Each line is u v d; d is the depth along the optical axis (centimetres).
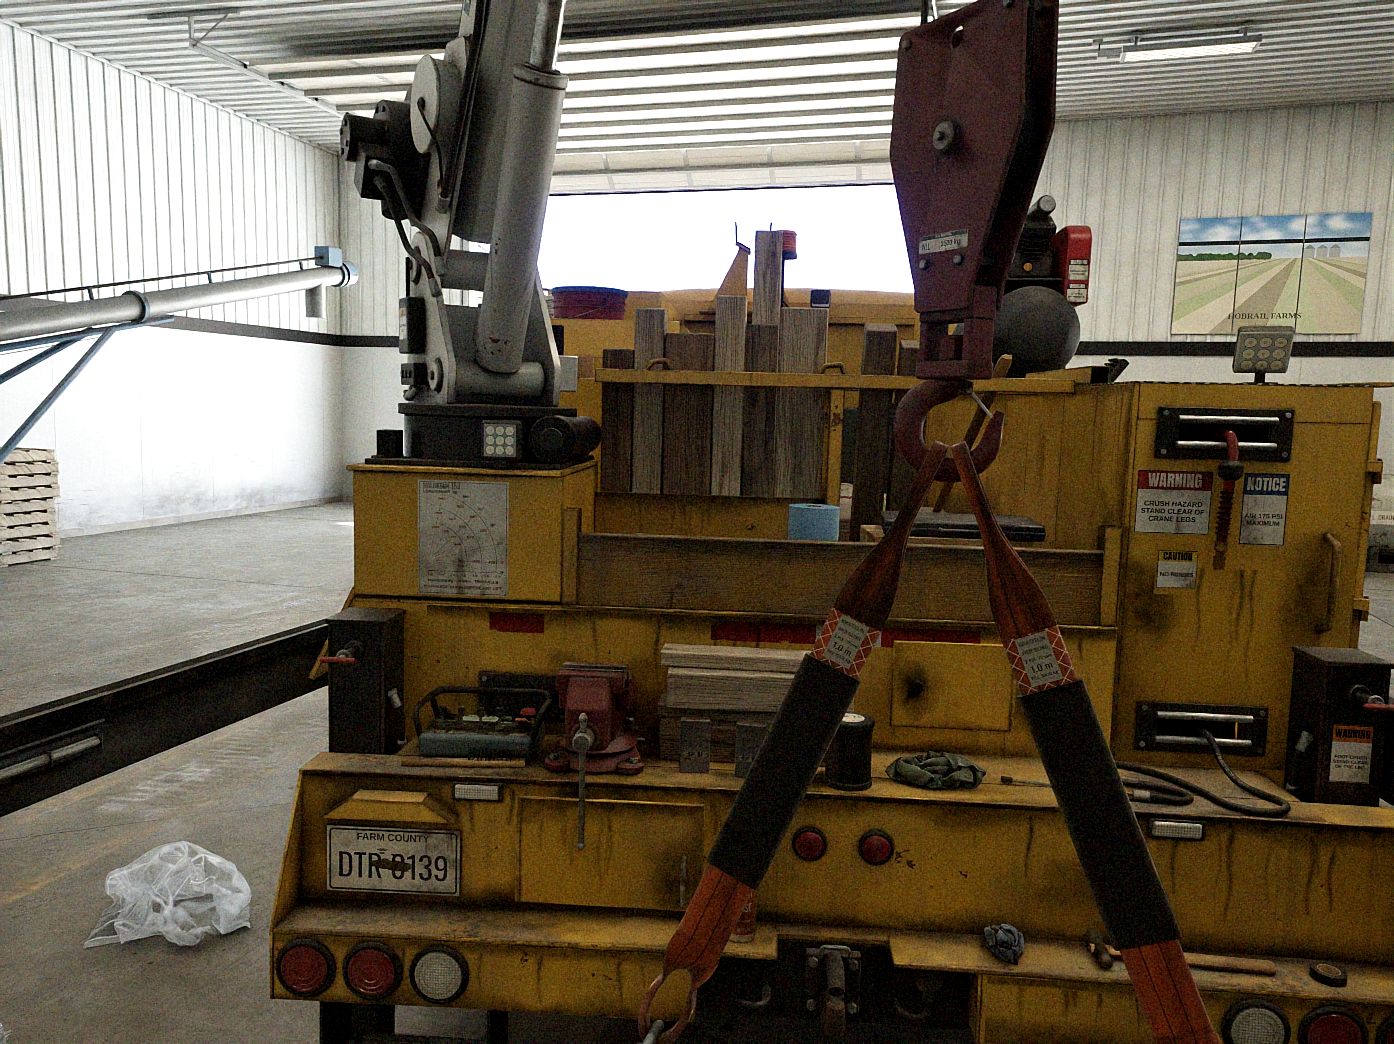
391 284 1674.7
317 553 1160.1
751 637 257.9
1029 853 227.0
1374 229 1287.3
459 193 278.1
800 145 1422.2
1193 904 225.8
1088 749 133.2
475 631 262.4
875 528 283.4
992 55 123.1
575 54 1080.9
